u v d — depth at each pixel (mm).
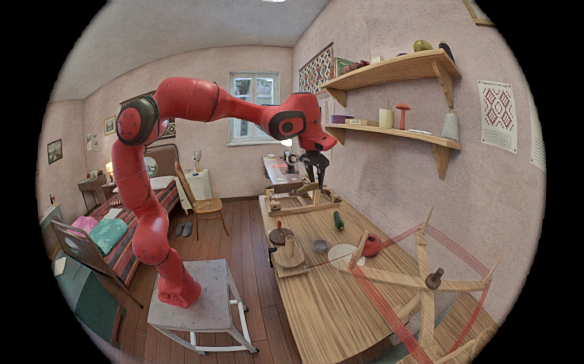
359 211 1011
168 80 245
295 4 903
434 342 120
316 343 272
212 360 442
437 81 358
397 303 348
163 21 647
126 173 245
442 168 390
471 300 157
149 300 700
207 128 2118
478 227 254
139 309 559
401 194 662
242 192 2612
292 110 408
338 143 1210
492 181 206
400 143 641
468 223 302
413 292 367
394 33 450
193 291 443
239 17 1063
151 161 1919
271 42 1794
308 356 232
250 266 1359
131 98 1457
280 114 398
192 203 1537
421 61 296
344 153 1144
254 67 1983
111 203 1078
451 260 348
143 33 636
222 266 643
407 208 624
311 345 266
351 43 795
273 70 2073
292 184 1390
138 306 579
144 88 1517
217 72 1858
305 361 217
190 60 1641
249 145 2389
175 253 399
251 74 2094
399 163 663
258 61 1961
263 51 1914
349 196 1122
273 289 1129
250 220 2113
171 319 313
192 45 1433
